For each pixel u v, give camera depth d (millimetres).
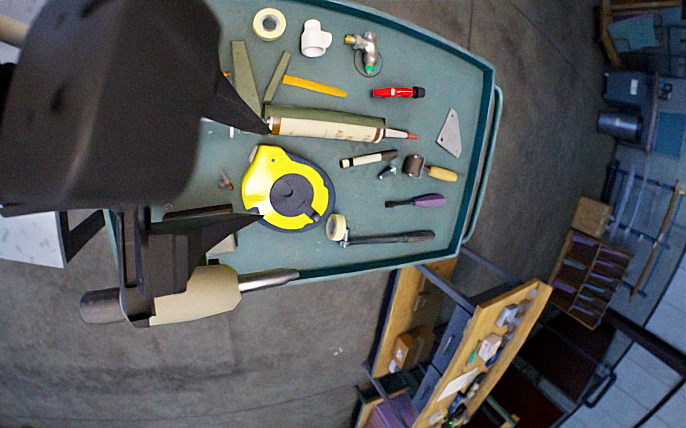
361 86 466
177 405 1505
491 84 567
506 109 1823
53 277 840
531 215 2665
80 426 1119
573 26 1916
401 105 519
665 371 2725
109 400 1207
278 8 345
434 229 707
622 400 3525
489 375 1563
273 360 1733
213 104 126
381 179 547
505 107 1809
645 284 3506
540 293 1264
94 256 948
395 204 586
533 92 1919
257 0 325
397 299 1738
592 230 3264
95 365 1092
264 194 428
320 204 481
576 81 2268
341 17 394
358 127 440
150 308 103
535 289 1297
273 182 427
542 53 1805
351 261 618
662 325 3058
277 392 1902
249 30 343
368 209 583
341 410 2481
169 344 1313
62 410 1006
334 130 425
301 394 2048
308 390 2063
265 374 1757
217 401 1662
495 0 1379
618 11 2139
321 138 475
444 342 1285
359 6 368
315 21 358
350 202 555
